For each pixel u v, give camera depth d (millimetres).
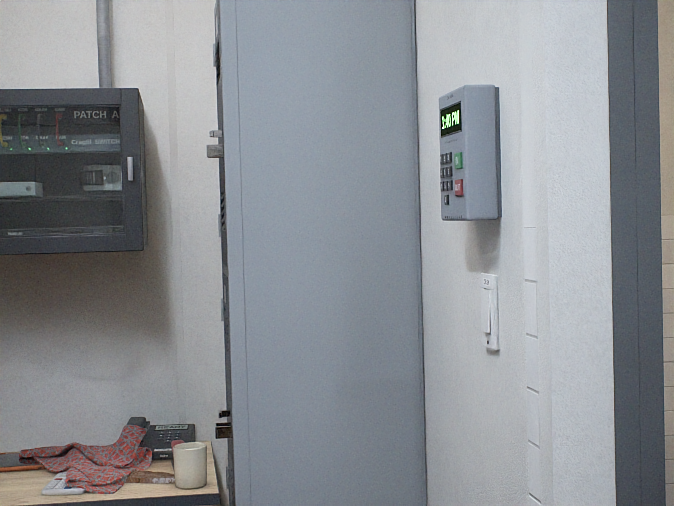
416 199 2120
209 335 3075
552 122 1391
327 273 2099
